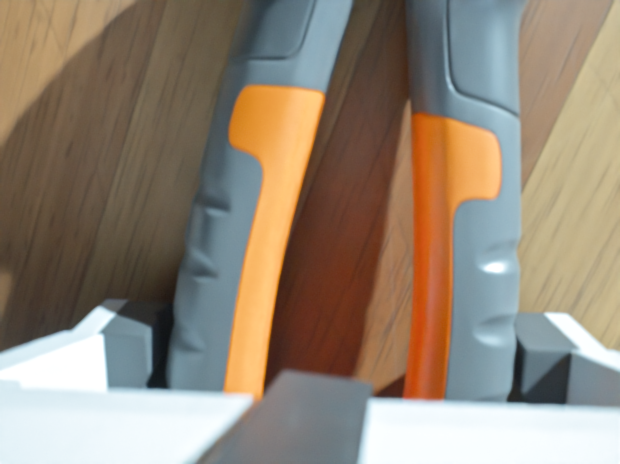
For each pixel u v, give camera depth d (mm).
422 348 84
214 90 101
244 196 80
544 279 103
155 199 106
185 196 106
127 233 108
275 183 80
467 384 81
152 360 90
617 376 76
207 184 84
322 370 111
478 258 79
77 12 101
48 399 51
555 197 100
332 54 81
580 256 102
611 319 104
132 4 99
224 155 81
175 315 88
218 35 99
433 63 78
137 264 109
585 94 96
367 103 100
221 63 100
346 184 103
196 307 84
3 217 110
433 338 82
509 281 81
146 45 101
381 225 104
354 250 105
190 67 101
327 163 102
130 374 88
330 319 108
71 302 112
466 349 81
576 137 98
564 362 83
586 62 95
